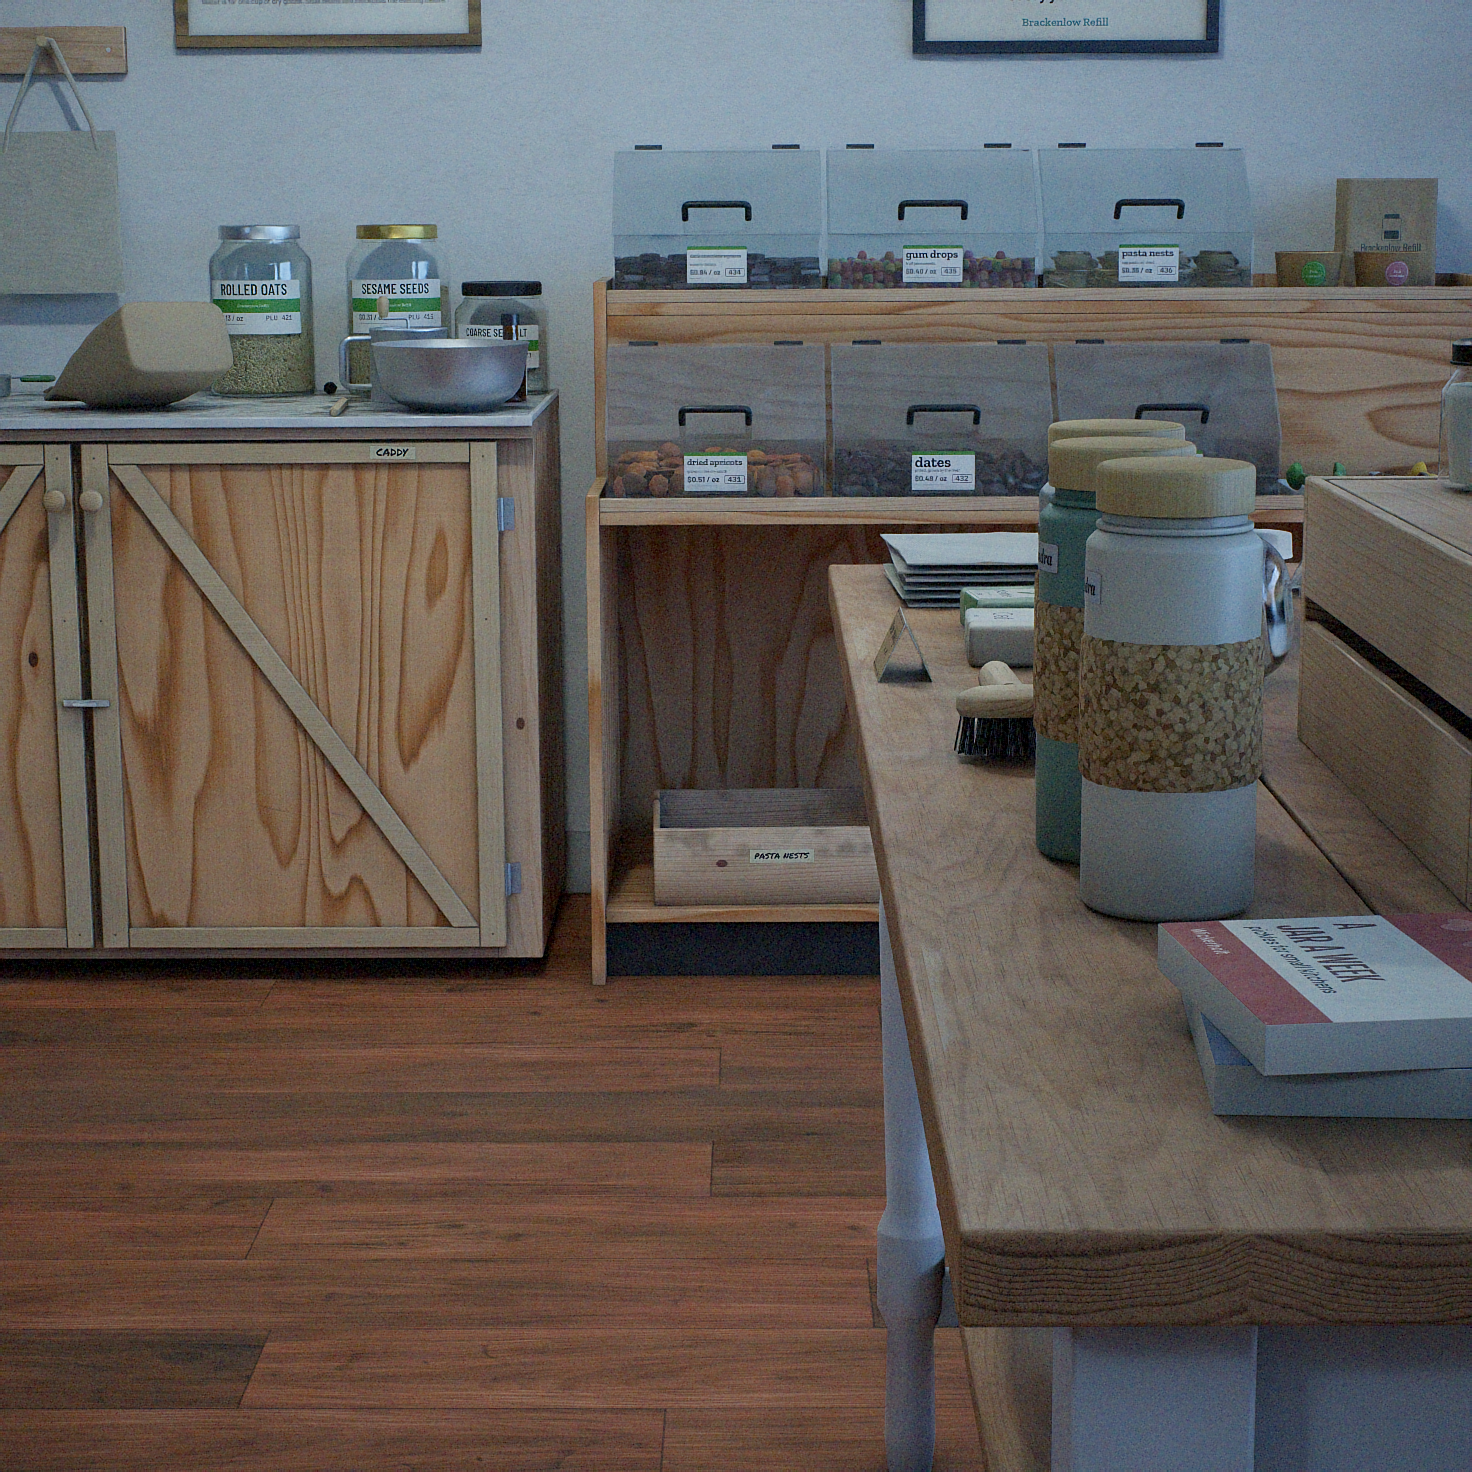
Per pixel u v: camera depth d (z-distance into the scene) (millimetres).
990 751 1618
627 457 4021
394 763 4046
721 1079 3650
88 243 4391
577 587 4536
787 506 3963
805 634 4520
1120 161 4411
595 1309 2903
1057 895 1312
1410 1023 986
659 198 4426
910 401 4202
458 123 4408
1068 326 4181
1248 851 1268
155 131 4413
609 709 4232
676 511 3966
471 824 4061
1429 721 1353
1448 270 4438
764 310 4180
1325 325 4179
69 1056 3760
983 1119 998
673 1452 2573
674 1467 2543
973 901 1302
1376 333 4180
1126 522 1242
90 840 4076
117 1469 2543
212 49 4390
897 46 4383
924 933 1246
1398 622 1416
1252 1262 892
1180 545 1228
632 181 4389
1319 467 4216
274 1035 3849
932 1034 1098
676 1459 2559
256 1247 3078
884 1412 2655
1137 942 1230
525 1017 3927
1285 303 4173
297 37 4370
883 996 2450
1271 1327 959
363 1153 3376
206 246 4444
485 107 4403
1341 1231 891
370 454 3960
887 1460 2534
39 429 3953
